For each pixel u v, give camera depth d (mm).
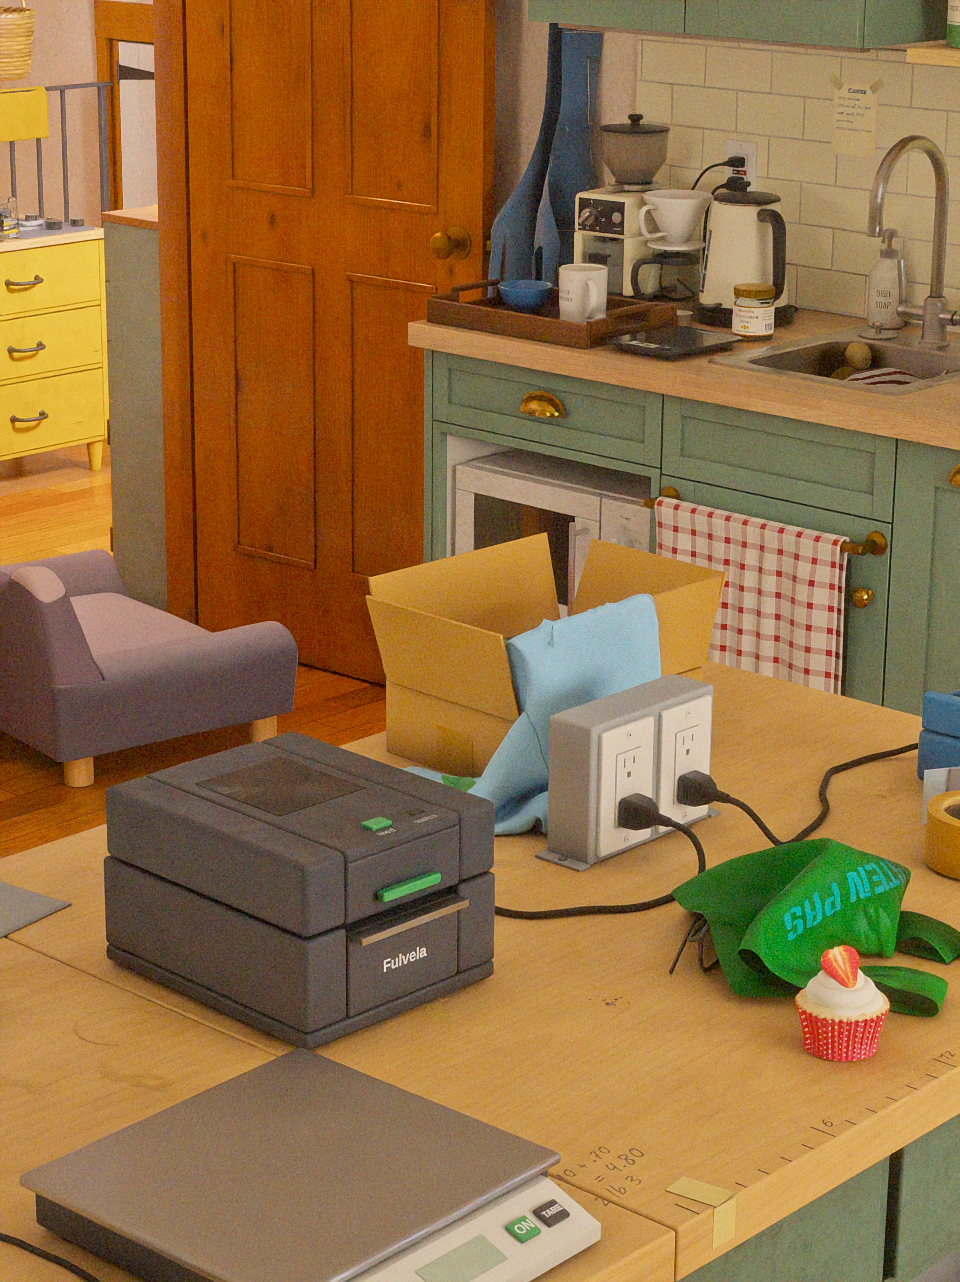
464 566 2764
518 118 5420
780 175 5014
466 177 5350
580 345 4654
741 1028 2114
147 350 6168
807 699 2879
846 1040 2053
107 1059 2052
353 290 5602
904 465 4268
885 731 2784
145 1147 1829
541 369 4679
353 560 5769
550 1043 2086
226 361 5877
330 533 5794
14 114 8192
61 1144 1924
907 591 4314
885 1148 1997
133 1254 1741
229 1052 2065
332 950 2052
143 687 5193
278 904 2044
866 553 4351
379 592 2684
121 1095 1996
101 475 7548
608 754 2405
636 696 2473
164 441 6137
